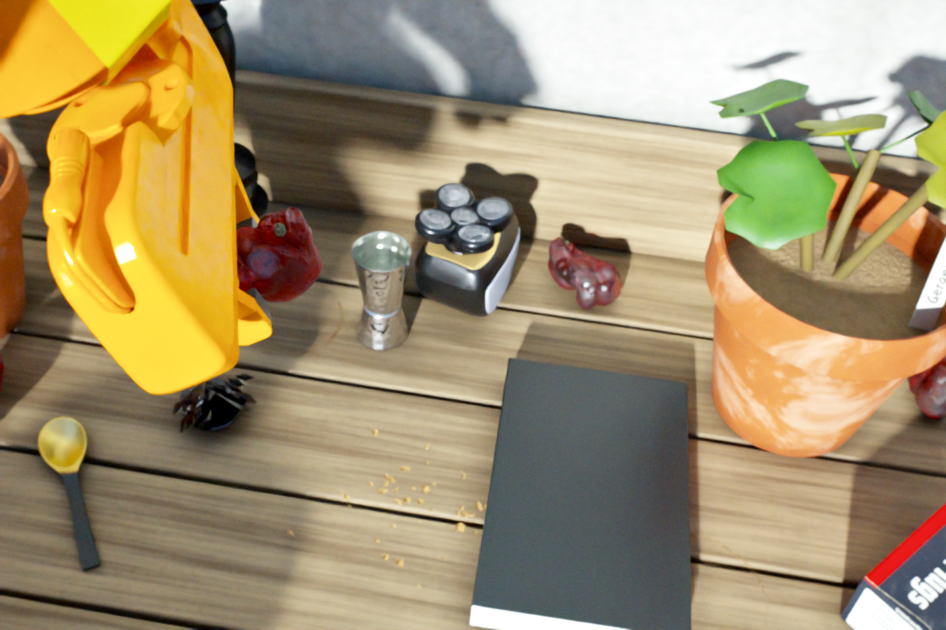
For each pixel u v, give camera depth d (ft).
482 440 2.574
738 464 2.564
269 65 2.942
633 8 2.650
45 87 1.142
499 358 2.773
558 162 2.909
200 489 2.429
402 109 2.865
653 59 2.742
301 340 2.781
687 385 2.741
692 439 2.613
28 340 2.726
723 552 2.383
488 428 2.601
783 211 2.146
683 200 2.934
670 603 2.183
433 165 2.984
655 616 2.160
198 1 2.062
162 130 1.281
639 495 2.373
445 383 2.701
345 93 2.864
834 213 2.604
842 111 2.763
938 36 2.576
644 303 2.951
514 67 2.823
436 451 2.542
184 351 1.208
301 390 2.656
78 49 1.133
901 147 2.811
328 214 3.151
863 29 2.594
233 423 2.569
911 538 2.236
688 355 2.819
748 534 2.421
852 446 2.626
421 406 2.640
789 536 2.423
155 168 1.234
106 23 1.141
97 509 2.375
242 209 1.614
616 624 2.142
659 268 3.059
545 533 2.288
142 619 2.224
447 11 2.737
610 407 2.554
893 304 2.387
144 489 2.420
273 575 2.281
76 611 2.194
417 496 2.446
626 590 2.199
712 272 2.364
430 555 2.338
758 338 2.260
